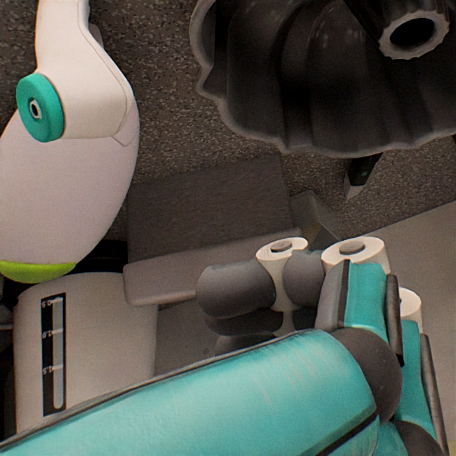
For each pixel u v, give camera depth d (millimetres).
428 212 808
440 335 727
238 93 436
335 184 704
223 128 587
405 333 92
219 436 54
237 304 96
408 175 720
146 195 619
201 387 58
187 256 569
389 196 750
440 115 486
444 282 755
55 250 423
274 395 58
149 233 595
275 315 107
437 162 709
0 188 391
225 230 590
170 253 581
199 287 98
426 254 781
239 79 444
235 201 607
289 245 99
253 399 57
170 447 52
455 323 727
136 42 483
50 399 614
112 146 381
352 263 87
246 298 96
